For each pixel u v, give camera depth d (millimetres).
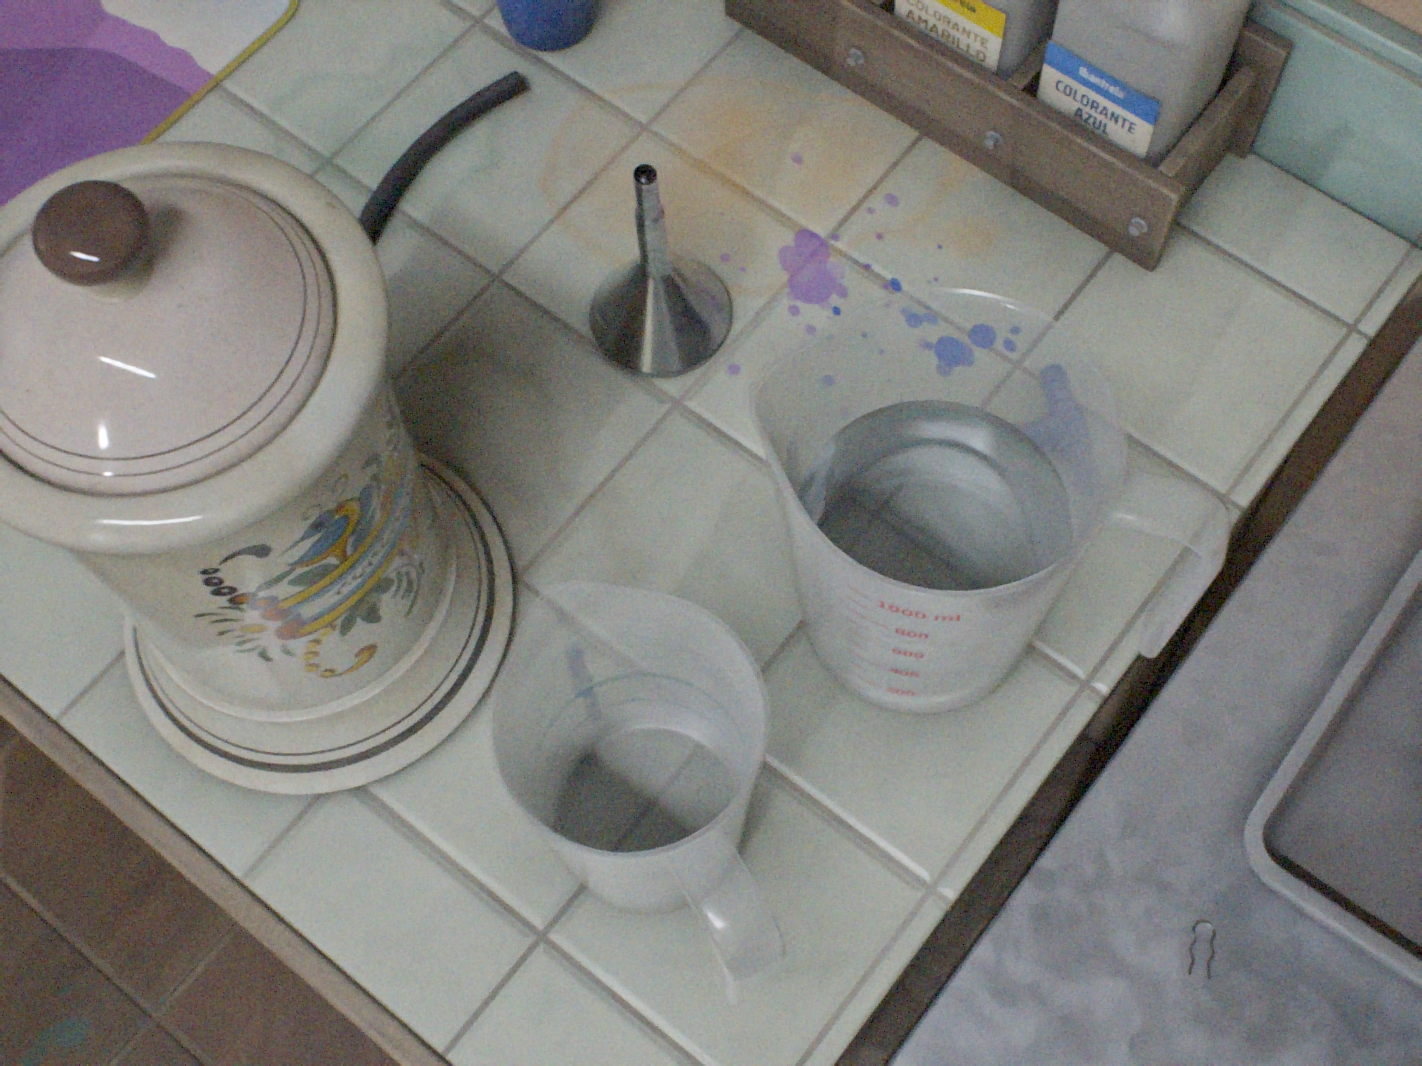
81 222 476
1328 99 772
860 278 801
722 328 783
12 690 725
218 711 676
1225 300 792
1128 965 659
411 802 701
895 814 695
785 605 734
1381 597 719
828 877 685
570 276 805
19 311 504
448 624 693
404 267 809
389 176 817
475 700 709
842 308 795
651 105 845
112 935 1546
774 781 702
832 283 800
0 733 1628
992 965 660
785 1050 658
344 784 694
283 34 868
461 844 694
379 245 814
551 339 791
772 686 719
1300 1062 643
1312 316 788
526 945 676
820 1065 655
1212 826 680
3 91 855
